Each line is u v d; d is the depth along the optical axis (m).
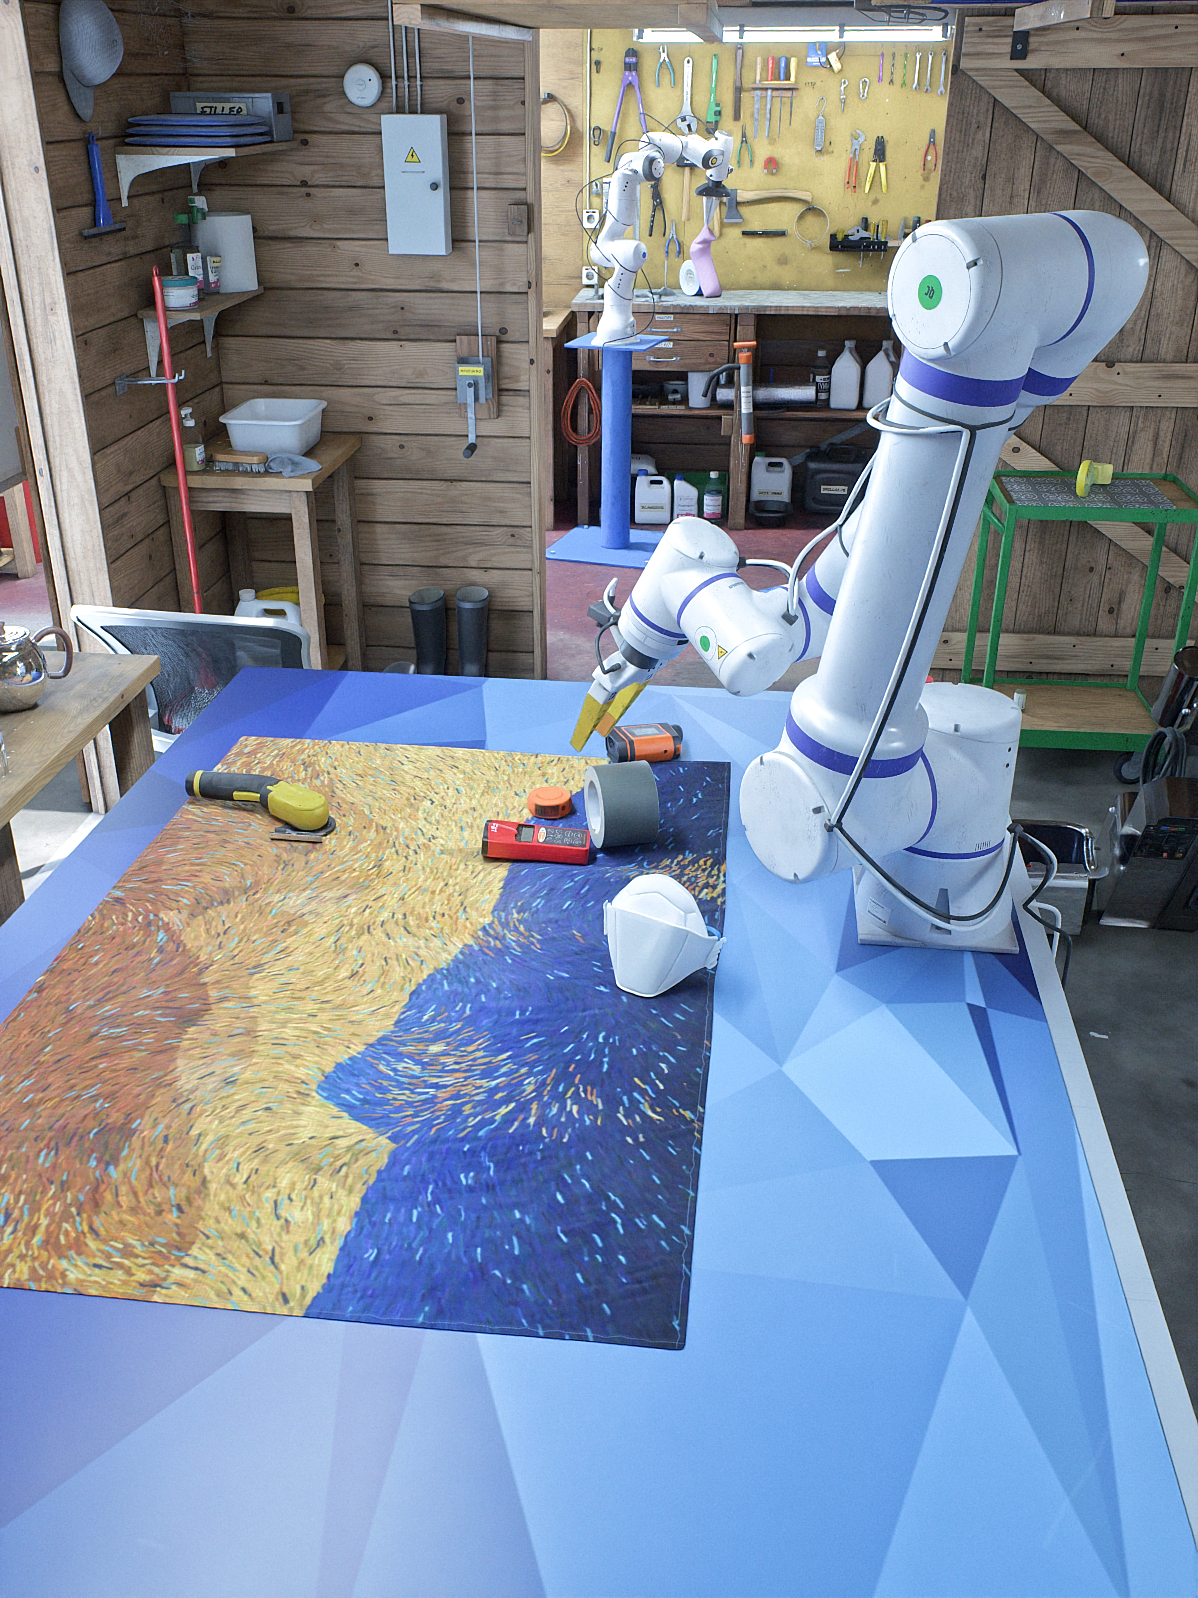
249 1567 1.076
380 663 4.874
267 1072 1.604
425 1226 1.389
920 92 6.229
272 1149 1.489
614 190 5.720
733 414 6.463
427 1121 1.529
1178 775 3.170
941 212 4.068
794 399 6.404
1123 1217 1.410
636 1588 1.061
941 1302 1.307
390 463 4.572
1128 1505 1.125
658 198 6.490
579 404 6.463
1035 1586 1.064
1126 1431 1.185
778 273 6.598
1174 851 3.217
